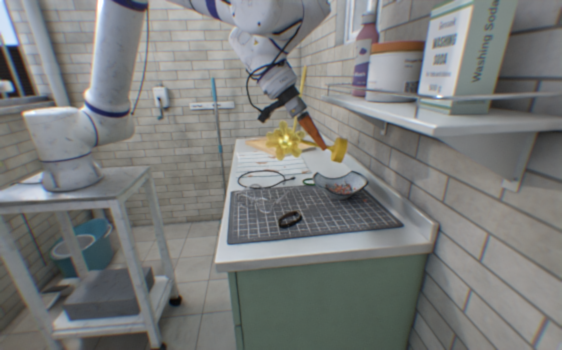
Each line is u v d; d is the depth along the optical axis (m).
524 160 0.381
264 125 2.074
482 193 0.460
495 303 0.448
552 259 0.357
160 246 1.313
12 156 1.479
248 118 2.041
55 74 1.727
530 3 0.364
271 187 0.900
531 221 0.381
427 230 0.591
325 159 1.174
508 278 0.422
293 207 0.753
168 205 2.243
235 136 2.083
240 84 1.943
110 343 1.278
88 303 1.124
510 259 0.416
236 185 0.925
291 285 0.606
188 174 2.159
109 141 1.075
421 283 0.651
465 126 0.308
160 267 1.781
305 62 1.775
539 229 0.371
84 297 1.149
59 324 1.139
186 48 1.820
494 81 0.351
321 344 0.693
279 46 0.617
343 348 0.708
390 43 0.493
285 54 0.646
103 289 1.190
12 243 0.962
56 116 0.881
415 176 0.647
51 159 0.912
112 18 0.801
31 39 1.708
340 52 1.106
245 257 0.558
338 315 0.659
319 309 0.644
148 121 1.972
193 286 1.611
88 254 1.627
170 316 1.413
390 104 0.510
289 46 0.623
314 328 0.667
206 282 1.639
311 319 0.654
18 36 1.643
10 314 1.408
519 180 0.391
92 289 1.192
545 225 0.363
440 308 0.587
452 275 0.544
